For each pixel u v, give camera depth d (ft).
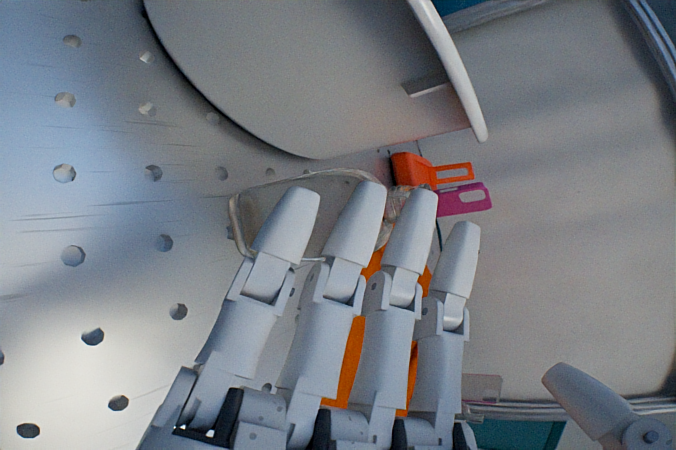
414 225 0.275
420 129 0.652
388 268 0.275
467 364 1.838
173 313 0.550
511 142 1.742
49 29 0.431
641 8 0.757
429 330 0.233
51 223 0.398
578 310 1.336
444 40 0.334
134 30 0.579
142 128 0.558
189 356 0.505
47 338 0.340
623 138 1.156
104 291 0.433
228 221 0.668
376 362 0.197
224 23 0.489
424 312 0.257
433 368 0.201
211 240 0.621
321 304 0.222
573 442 1.288
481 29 1.753
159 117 0.593
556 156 1.514
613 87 1.151
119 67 0.540
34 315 0.339
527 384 1.454
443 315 0.239
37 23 0.412
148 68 0.593
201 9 0.489
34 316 0.338
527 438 1.708
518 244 1.716
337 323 0.211
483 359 1.760
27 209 0.374
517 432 1.822
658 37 0.726
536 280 1.570
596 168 1.299
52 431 0.274
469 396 1.387
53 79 0.434
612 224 1.237
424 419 0.167
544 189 1.567
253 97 0.618
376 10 0.370
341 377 0.825
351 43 0.435
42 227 0.386
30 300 0.342
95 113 0.489
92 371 0.369
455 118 0.575
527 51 1.565
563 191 1.480
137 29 0.585
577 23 1.230
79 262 0.434
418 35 0.382
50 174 0.412
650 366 0.766
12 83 0.377
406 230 0.275
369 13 0.378
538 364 1.439
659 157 0.953
